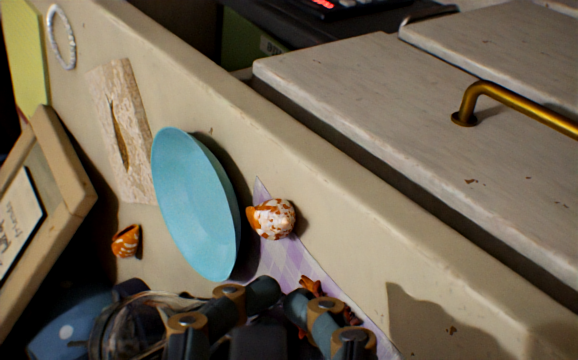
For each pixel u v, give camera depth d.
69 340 0.681
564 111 0.460
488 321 0.275
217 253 0.461
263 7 0.832
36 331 0.691
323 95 0.433
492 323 0.273
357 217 0.327
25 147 0.700
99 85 0.545
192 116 0.443
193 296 0.547
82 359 0.697
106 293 0.721
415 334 0.318
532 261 0.322
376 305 0.337
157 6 0.882
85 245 0.785
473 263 0.292
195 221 0.481
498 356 0.277
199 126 0.439
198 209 0.474
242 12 0.864
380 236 0.317
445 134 0.403
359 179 0.342
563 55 0.540
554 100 0.465
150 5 0.874
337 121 0.414
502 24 0.592
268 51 0.836
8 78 1.367
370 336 0.225
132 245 0.601
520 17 0.615
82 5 0.547
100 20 0.525
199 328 0.216
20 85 0.780
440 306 0.297
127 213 0.620
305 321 0.253
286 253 0.395
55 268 0.739
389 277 0.321
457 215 0.354
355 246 0.336
